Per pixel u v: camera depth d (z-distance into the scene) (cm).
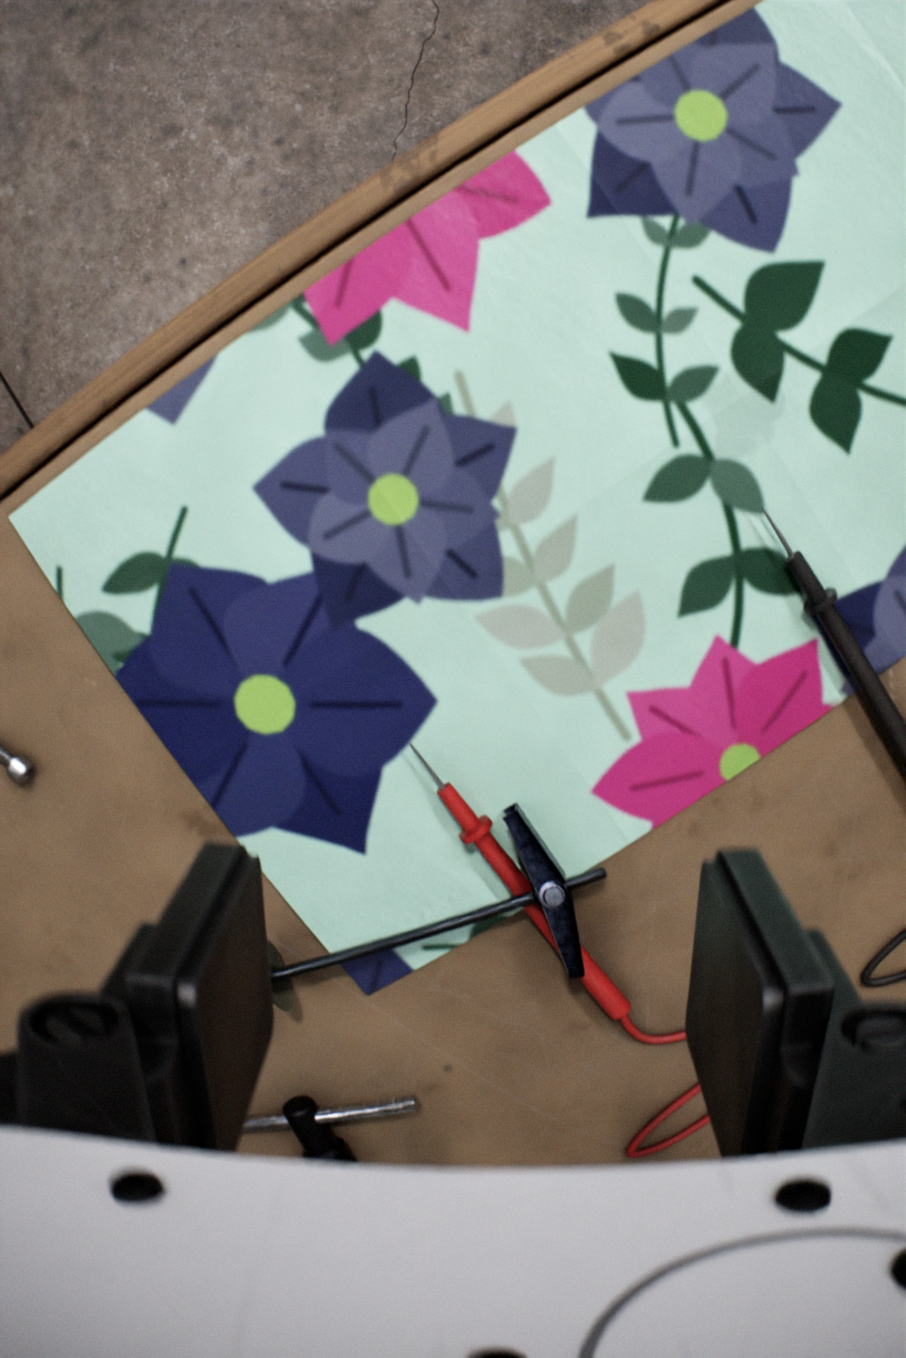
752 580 35.7
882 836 36.9
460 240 34.4
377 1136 38.2
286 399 34.9
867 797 36.7
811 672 36.1
